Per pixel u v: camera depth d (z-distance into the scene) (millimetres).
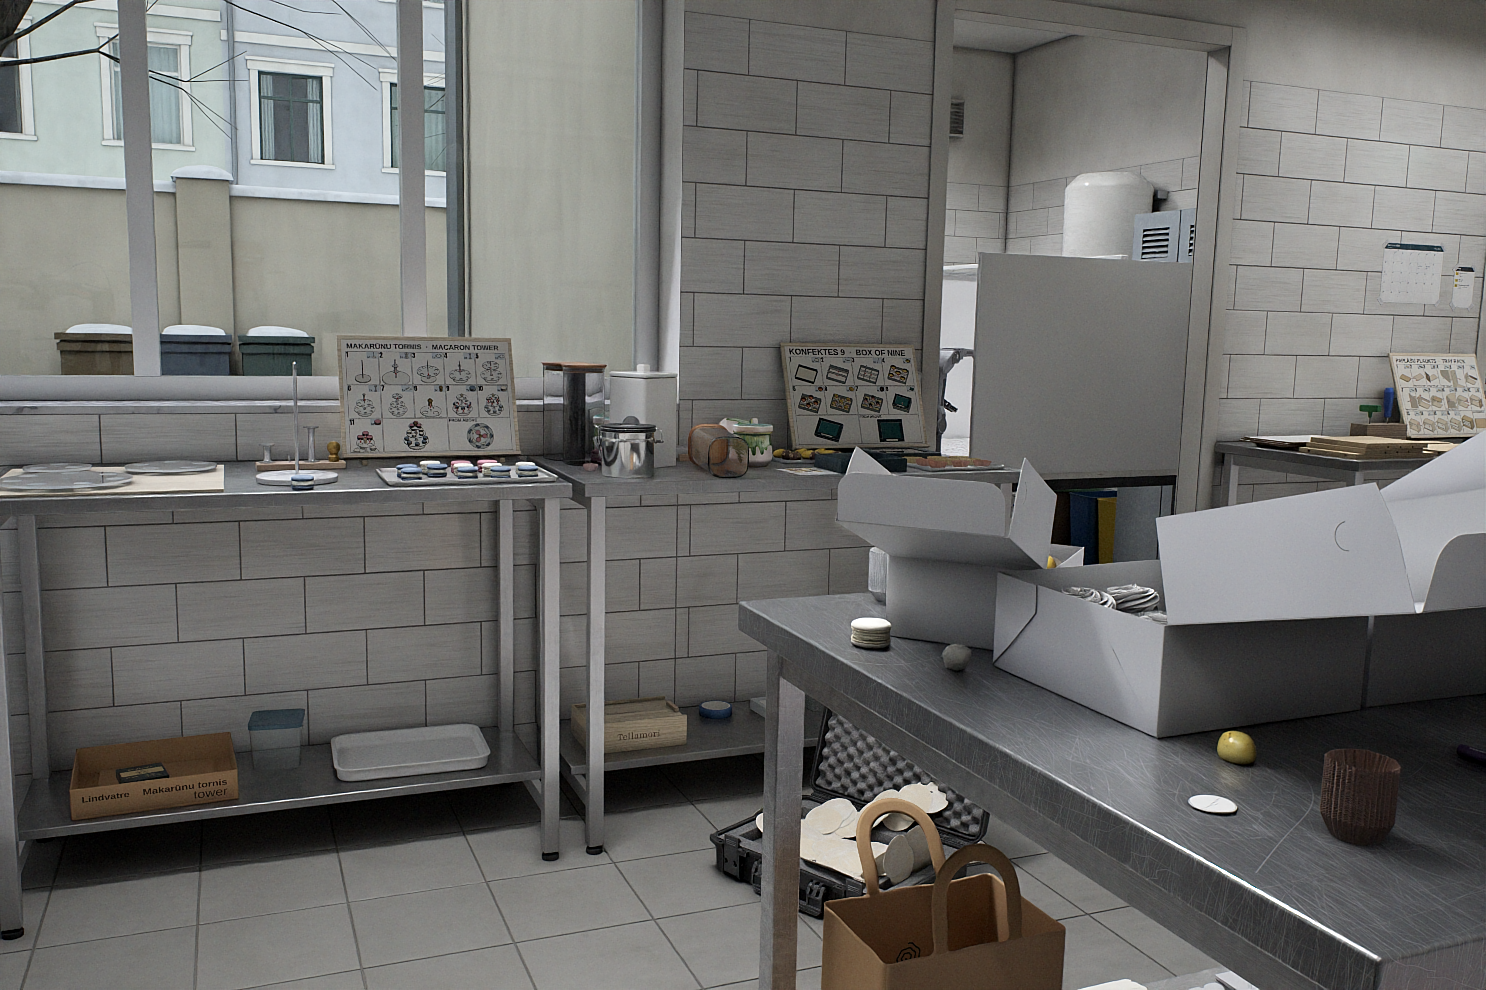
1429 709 1227
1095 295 4736
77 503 2424
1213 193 4148
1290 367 4346
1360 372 4475
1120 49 6339
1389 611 897
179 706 3110
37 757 2941
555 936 2577
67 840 2992
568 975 2420
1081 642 1210
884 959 1703
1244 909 828
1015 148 7203
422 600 3305
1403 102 4378
